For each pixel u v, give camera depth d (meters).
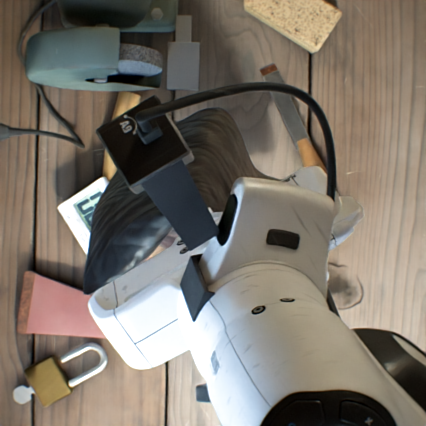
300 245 0.525
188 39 1.119
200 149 0.835
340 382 0.405
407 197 1.169
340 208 0.596
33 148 1.170
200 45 1.169
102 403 1.169
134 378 1.169
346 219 0.580
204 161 0.805
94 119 1.169
